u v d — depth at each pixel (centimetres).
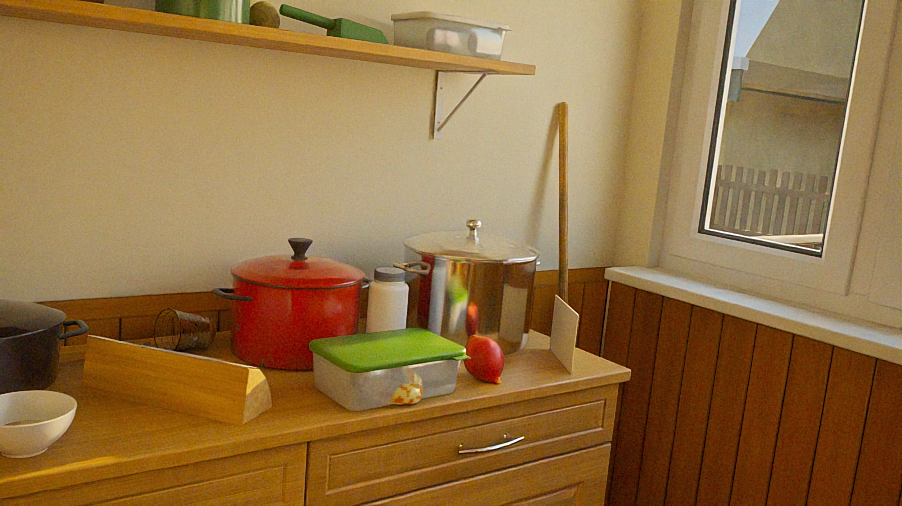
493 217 191.2
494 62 154.7
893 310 163.2
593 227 212.1
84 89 133.6
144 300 146.3
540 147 195.7
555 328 159.5
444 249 151.7
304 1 153.2
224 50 146.0
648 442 211.3
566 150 195.7
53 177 133.4
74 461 96.8
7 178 129.5
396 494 126.9
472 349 137.4
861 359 164.4
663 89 203.2
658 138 205.0
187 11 123.7
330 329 137.0
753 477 186.0
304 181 160.4
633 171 212.2
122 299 143.9
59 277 136.9
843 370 167.6
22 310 116.0
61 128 132.7
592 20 197.7
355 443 120.3
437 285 151.8
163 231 145.8
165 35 137.2
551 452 146.5
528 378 142.8
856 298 169.3
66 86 131.9
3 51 125.7
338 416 117.9
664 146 204.5
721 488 193.2
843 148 168.7
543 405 142.9
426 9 169.3
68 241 136.7
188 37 137.3
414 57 144.0
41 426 94.0
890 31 160.2
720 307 176.5
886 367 160.4
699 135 198.0
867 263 167.2
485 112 183.7
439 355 126.3
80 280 139.0
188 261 149.6
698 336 197.1
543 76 191.9
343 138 163.7
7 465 94.4
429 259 152.2
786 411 178.6
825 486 171.7
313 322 135.0
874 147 165.2
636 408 214.2
